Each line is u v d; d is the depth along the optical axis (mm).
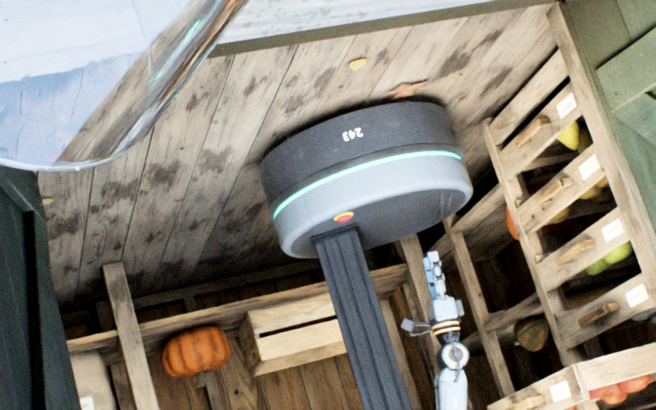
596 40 2478
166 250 3643
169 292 4141
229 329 3950
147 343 3778
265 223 3675
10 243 1792
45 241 2008
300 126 2916
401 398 2828
